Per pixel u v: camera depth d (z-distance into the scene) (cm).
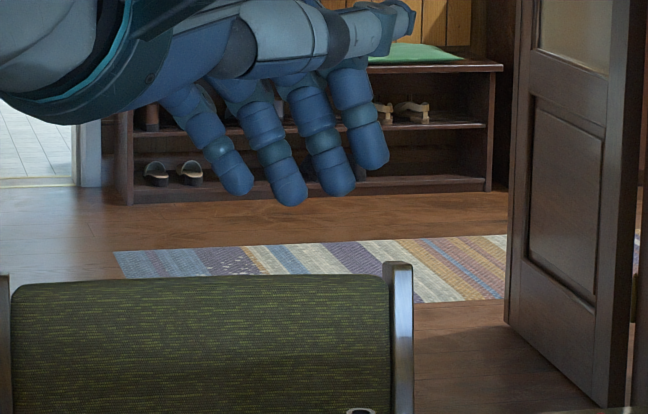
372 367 190.0
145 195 571.5
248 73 59.1
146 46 53.0
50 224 540.8
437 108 623.9
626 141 360.7
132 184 567.6
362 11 63.6
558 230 401.8
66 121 54.2
